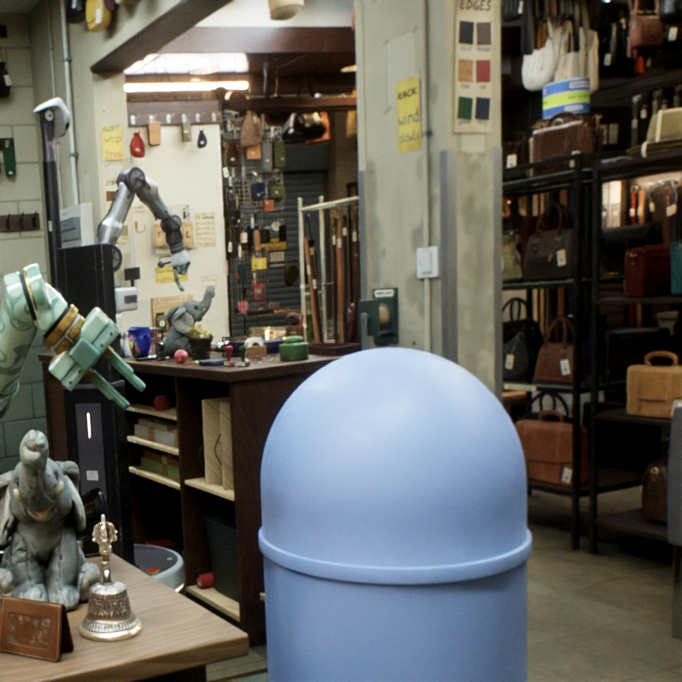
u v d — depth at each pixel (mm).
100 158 5132
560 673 2826
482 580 1482
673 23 4791
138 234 5875
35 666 1192
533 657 2955
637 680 2735
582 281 3821
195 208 5978
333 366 1643
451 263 2726
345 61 7070
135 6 4471
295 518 1585
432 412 1483
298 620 1611
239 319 12075
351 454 1502
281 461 1617
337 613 1543
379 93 2921
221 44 5907
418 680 1500
